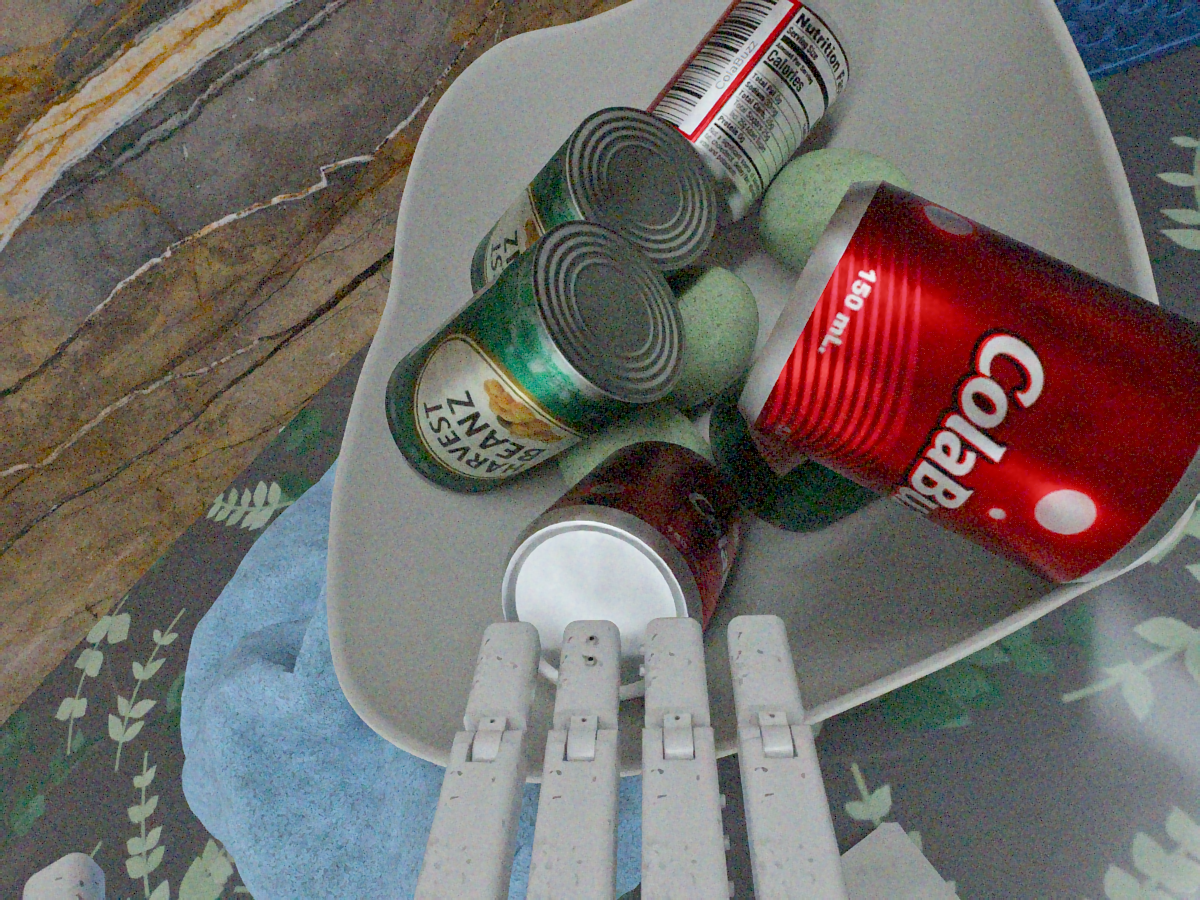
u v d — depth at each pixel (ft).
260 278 1.528
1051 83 0.894
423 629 0.953
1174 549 0.912
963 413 0.521
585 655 0.595
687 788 0.486
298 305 1.606
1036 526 0.538
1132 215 0.750
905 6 1.147
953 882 0.855
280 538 1.367
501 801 0.490
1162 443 0.491
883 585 0.940
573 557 0.794
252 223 1.464
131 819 1.398
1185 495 0.495
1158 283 1.066
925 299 0.521
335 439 1.644
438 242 1.283
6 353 1.321
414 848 0.927
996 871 0.843
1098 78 1.258
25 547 1.515
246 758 1.053
